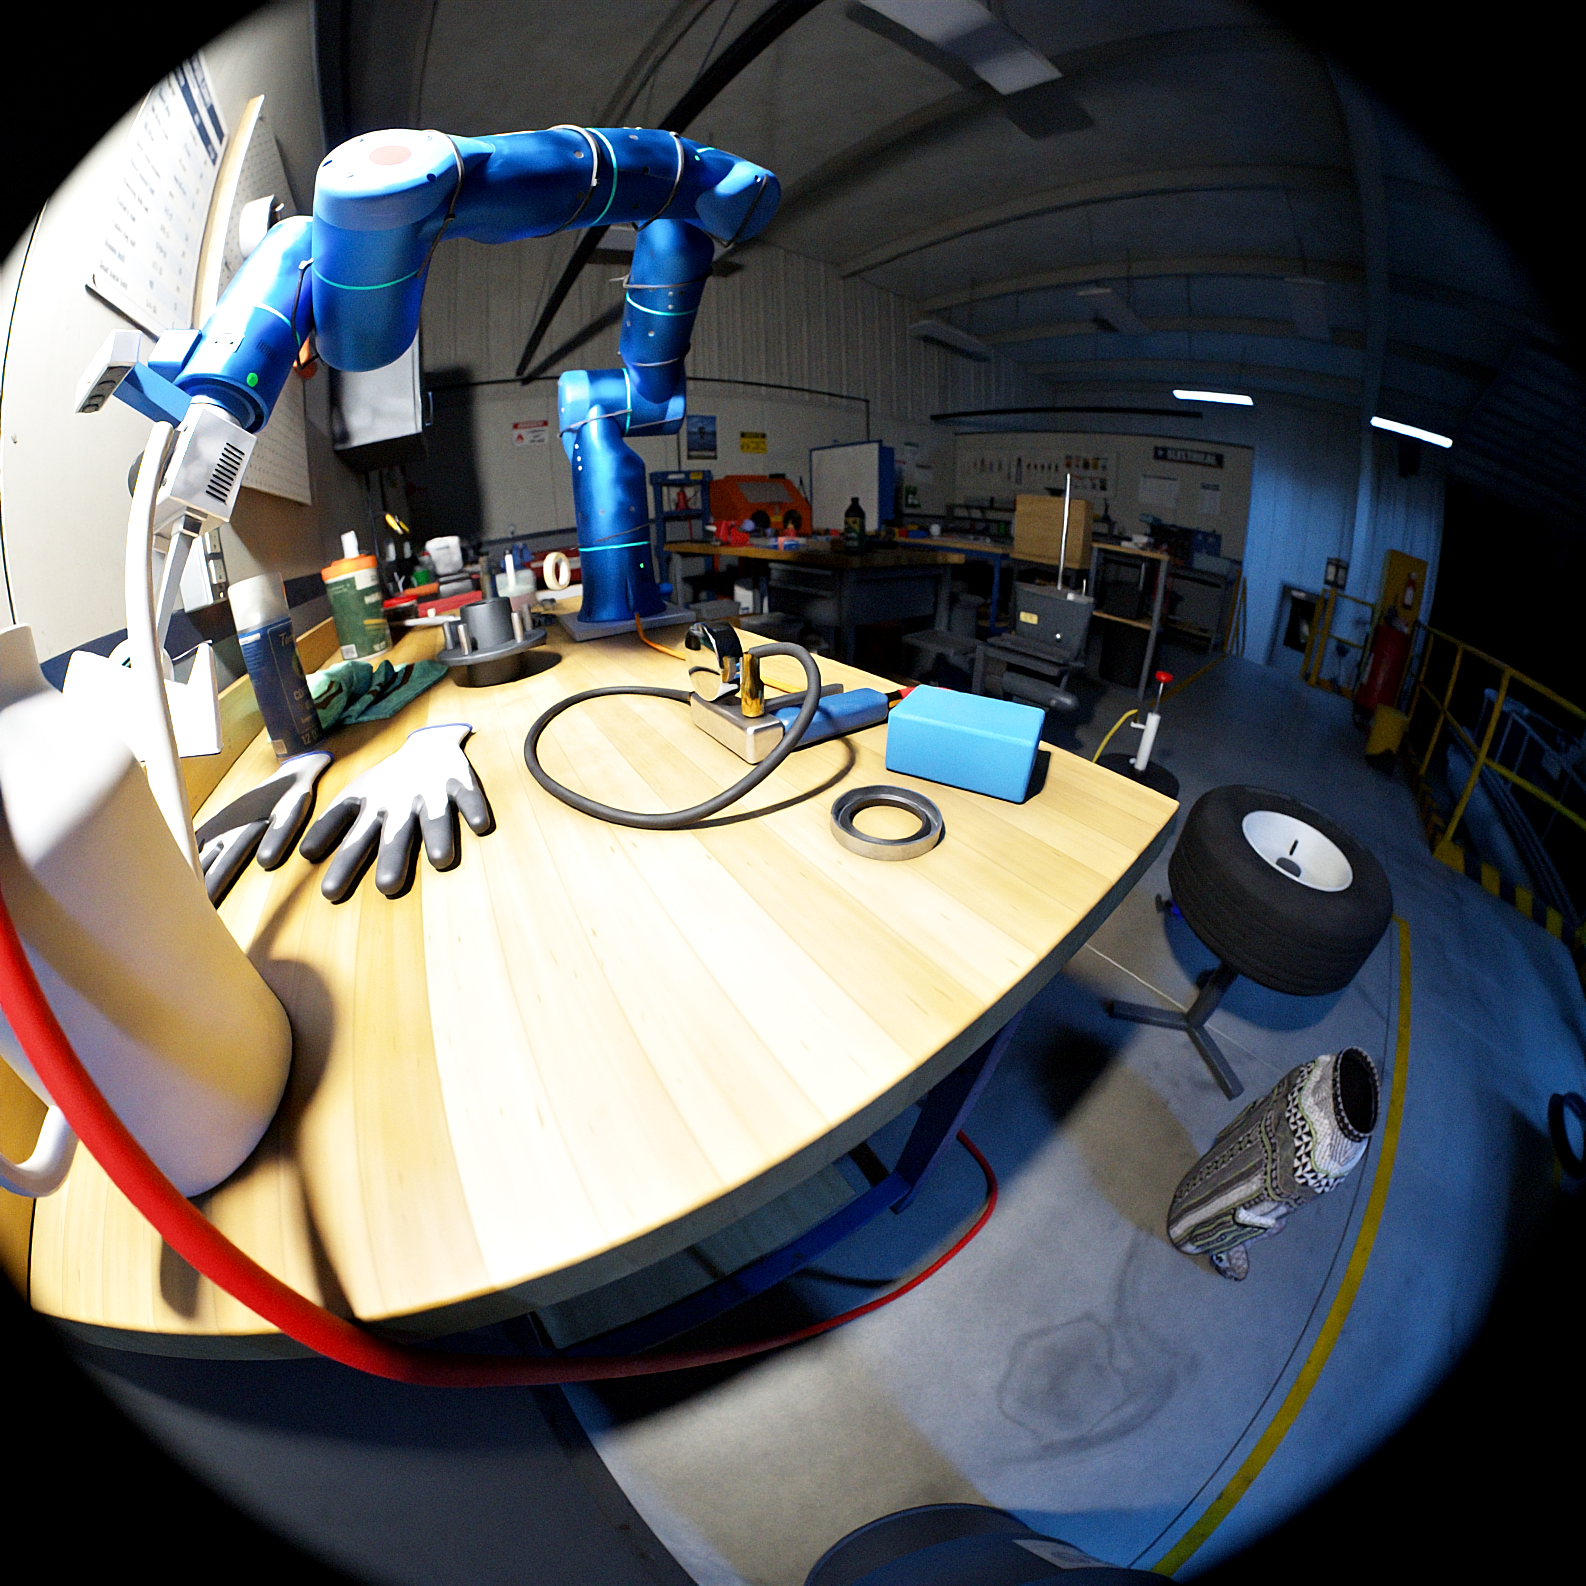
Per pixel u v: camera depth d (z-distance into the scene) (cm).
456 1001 18.6
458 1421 18.4
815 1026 18.2
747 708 36.6
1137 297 355.3
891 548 236.6
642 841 29.2
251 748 45.7
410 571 327.7
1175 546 450.6
